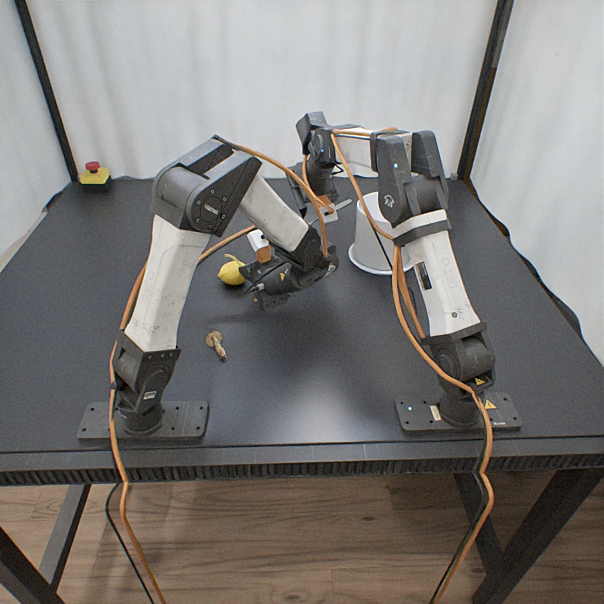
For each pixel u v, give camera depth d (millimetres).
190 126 1398
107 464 695
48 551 1229
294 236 758
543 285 2570
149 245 1169
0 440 722
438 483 1639
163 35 1238
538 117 1100
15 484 711
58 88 1300
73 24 1210
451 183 1481
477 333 702
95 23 1218
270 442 726
